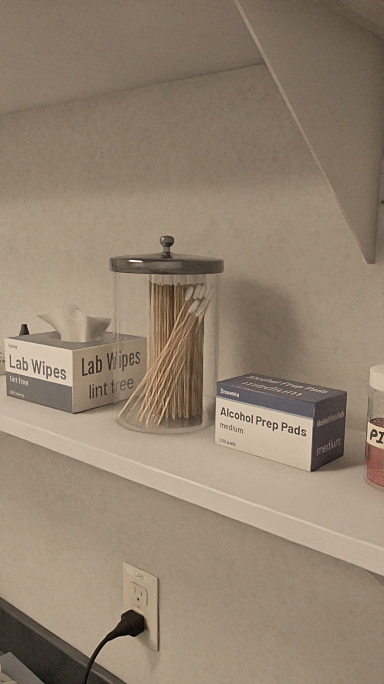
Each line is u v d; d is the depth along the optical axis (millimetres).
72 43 602
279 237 679
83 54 639
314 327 664
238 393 566
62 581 1028
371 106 565
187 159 750
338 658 694
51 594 1054
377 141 582
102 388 711
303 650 724
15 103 890
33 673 1003
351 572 670
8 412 685
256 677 776
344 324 641
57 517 1015
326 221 640
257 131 681
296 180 657
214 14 516
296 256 668
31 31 567
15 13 520
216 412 586
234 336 735
